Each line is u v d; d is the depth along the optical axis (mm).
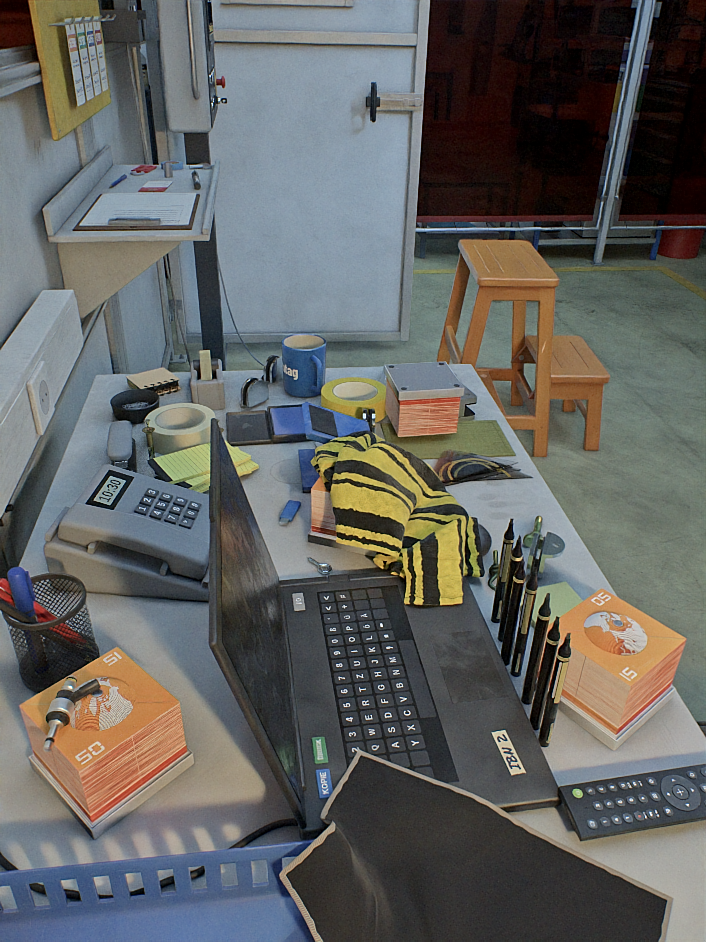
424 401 1218
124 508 980
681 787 685
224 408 1358
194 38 2185
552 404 3080
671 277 4608
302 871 570
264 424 1303
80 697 656
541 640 742
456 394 1218
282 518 1059
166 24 2159
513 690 787
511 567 813
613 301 4202
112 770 644
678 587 2110
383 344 3592
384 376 1443
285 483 1149
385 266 3300
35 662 790
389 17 2808
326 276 3301
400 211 3182
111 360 2063
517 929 596
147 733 660
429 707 765
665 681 775
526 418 2629
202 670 823
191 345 3532
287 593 909
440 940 580
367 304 3384
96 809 648
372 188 3124
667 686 787
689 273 4690
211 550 606
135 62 2701
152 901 597
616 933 595
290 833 663
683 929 600
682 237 4896
